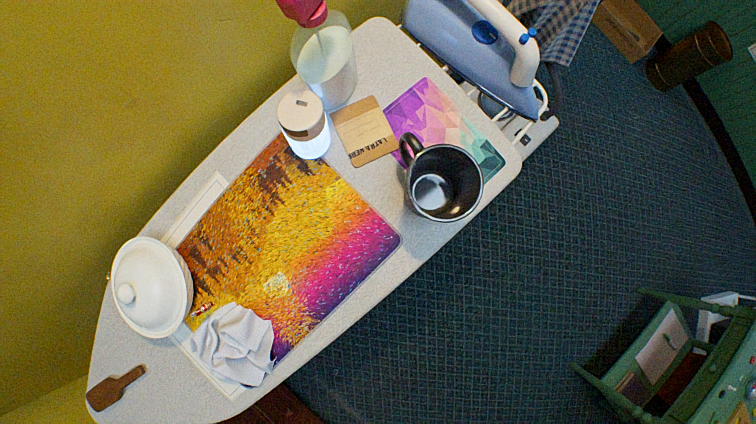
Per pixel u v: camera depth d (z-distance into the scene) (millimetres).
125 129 329
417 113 473
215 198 469
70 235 363
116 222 450
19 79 160
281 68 499
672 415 672
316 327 460
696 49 979
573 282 1319
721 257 1323
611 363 1304
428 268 1321
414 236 468
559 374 1303
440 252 1323
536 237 1326
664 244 1326
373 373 1304
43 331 434
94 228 407
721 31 898
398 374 1304
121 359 458
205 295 461
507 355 1307
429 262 1322
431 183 462
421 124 473
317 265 463
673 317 1070
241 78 443
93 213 382
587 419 1292
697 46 966
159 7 238
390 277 466
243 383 422
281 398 1129
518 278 1320
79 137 271
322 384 1302
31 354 431
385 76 476
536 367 1305
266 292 461
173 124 402
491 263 1322
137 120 336
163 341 460
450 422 1295
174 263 410
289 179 467
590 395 1298
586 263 1322
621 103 1351
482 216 1329
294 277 462
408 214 469
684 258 1323
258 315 460
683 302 990
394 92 475
